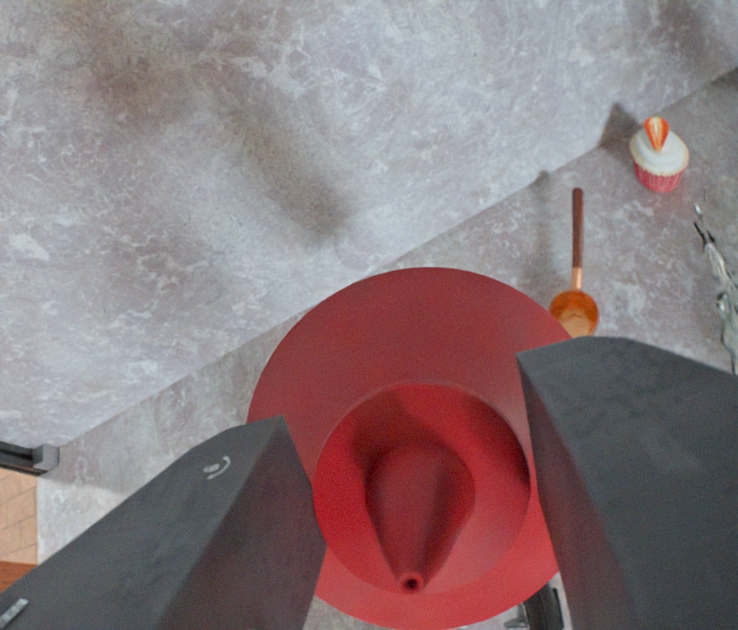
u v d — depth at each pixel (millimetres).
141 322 573
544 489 53
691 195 303
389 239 502
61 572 52
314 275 541
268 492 62
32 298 505
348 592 88
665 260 318
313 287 560
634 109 340
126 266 487
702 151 295
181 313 569
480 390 69
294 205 445
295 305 586
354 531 71
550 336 75
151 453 692
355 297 93
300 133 374
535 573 74
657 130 287
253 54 308
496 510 61
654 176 314
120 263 482
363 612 91
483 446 62
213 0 268
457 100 350
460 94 344
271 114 355
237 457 65
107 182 393
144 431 717
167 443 677
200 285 530
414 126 374
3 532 2375
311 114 358
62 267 473
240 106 346
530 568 72
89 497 753
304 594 63
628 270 345
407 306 84
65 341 583
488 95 344
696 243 295
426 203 458
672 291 309
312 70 323
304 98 345
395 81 334
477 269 459
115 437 758
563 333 76
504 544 60
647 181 333
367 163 408
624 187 360
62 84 307
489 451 62
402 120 368
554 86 330
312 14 282
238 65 315
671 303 308
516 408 68
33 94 309
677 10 222
